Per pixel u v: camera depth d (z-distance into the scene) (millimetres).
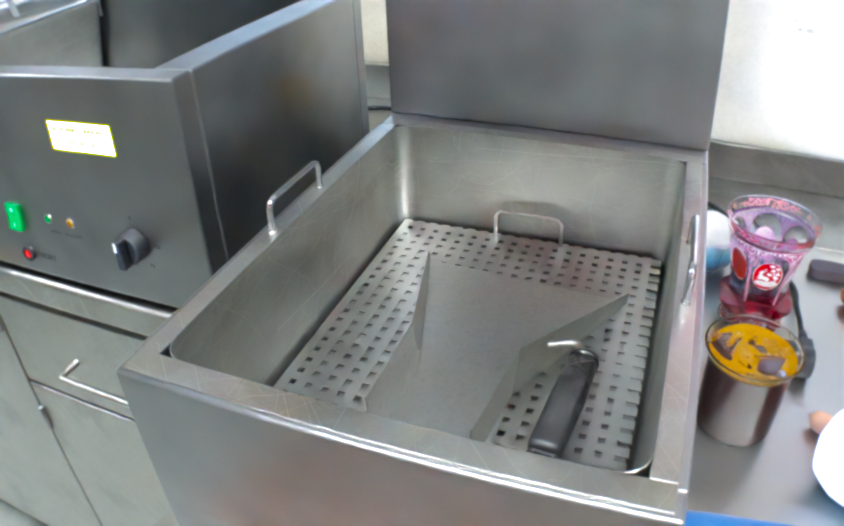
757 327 598
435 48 705
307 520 418
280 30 652
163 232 613
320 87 748
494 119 723
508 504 339
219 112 587
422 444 355
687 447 344
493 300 641
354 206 664
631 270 675
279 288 554
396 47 720
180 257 622
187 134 551
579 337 582
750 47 940
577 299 637
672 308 450
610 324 605
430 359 574
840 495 511
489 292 652
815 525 507
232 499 440
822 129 957
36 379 924
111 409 876
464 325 611
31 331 856
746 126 1002
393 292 659
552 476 332
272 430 379
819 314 745
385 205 734
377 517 387
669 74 631
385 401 508
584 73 662
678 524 305
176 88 527
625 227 693
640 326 633
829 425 524
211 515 466
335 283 648
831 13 868
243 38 615
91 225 649
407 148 738
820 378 656
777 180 1014
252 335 525
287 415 375
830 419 579
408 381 545
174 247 618
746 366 558
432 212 769
